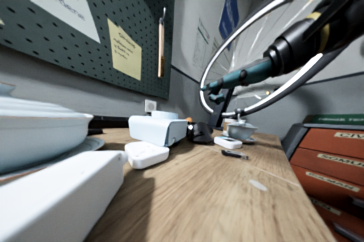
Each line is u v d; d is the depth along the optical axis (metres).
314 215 0.100
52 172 0.052
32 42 0.316
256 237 0.071
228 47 1.056
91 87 0.401
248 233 0.071
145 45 0.477
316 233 0.086
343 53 0.780
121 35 0.414
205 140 0.237
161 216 0.070
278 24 0.965
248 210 0.086
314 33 0.130
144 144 0.156
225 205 0.085
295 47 0.138
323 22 0.123
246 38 1.116
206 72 0.757
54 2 0.328
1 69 0.316
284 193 0.116
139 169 0.118
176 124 0.171
